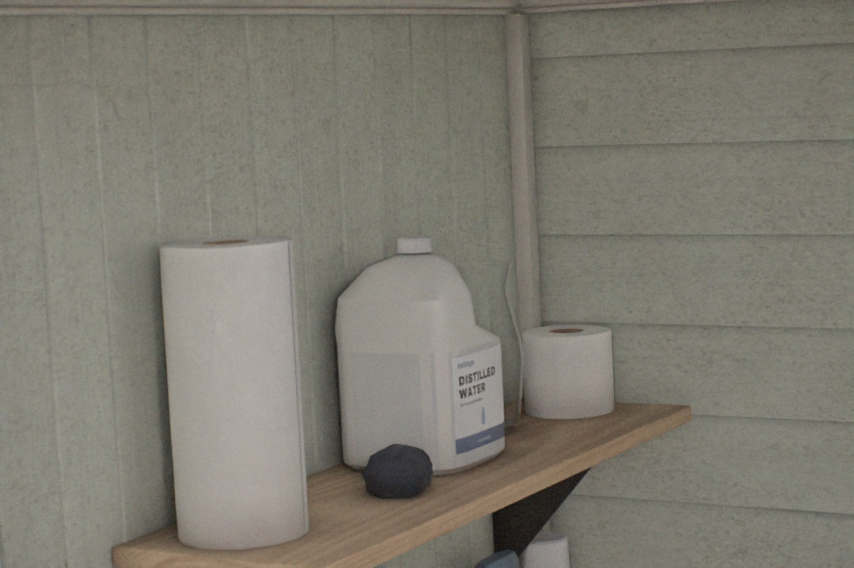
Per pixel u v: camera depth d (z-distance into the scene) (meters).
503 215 2.529
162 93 1.915
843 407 2.388
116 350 1.861
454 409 2.100
